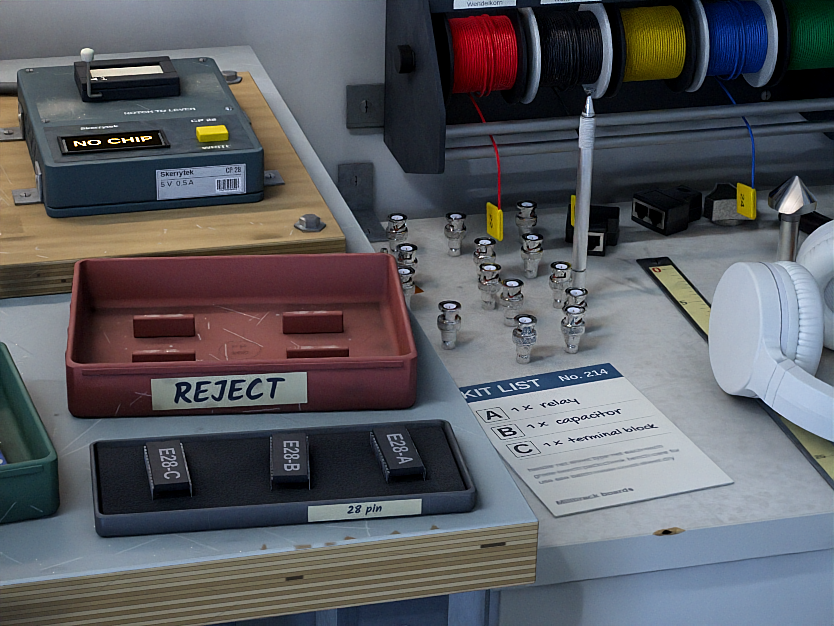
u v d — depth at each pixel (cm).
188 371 91.7
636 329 131.4
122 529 83.6
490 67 134.6
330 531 84.6
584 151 130.6
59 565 81.9
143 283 101.7
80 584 81.5
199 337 99.0
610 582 111.1
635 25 136.9
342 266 102.4
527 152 133.7
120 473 86.7
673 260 140.9
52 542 83.3
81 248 104.1
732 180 153.7
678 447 117.9
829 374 126.6
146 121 111.8
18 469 83.4
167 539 83.7
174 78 114.9
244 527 84.6
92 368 91.2
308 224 106.6
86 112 112.9
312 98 142.7
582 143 130.4
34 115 112.3
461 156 132.6
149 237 105.4
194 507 84.4
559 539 109.2
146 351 95.4
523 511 86.3
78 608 81.9
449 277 137.6
